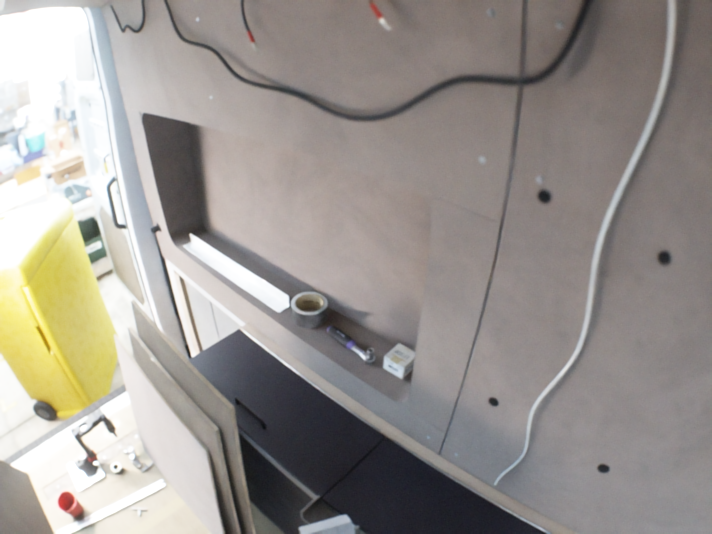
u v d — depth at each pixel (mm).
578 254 467
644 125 324
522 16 348
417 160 566
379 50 496
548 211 467
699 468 433
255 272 1345
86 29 1359
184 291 1668
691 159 301
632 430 514
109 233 2184
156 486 1426
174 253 1511
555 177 436
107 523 1229
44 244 1834
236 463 882
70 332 2067
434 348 751
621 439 536
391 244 947
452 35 418
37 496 1218
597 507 636
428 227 856
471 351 692
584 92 354
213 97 819
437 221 604
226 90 773
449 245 614
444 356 743
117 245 2133
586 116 368
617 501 591
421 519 779
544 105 396
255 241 1342
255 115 755
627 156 357
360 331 1134
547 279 521
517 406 672
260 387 1079
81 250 2349
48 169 3380
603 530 649
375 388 969
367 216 959
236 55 690
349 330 1136
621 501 583
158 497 1388
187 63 814
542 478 713
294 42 582
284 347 1200
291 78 634
